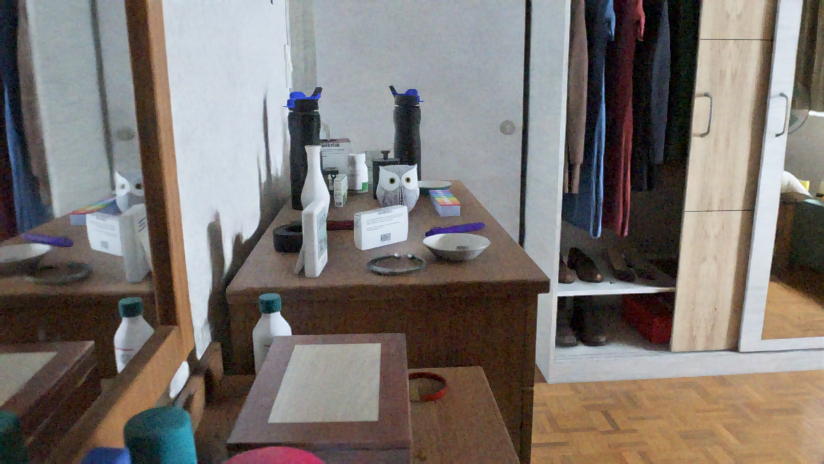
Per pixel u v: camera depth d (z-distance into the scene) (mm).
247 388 819
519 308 902
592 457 1964
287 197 1671
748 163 2334
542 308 2512
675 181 2896
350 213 1330
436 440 697
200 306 808
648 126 2328
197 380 736
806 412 2199
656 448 2005
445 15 2546
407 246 1060
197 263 799
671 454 1970
